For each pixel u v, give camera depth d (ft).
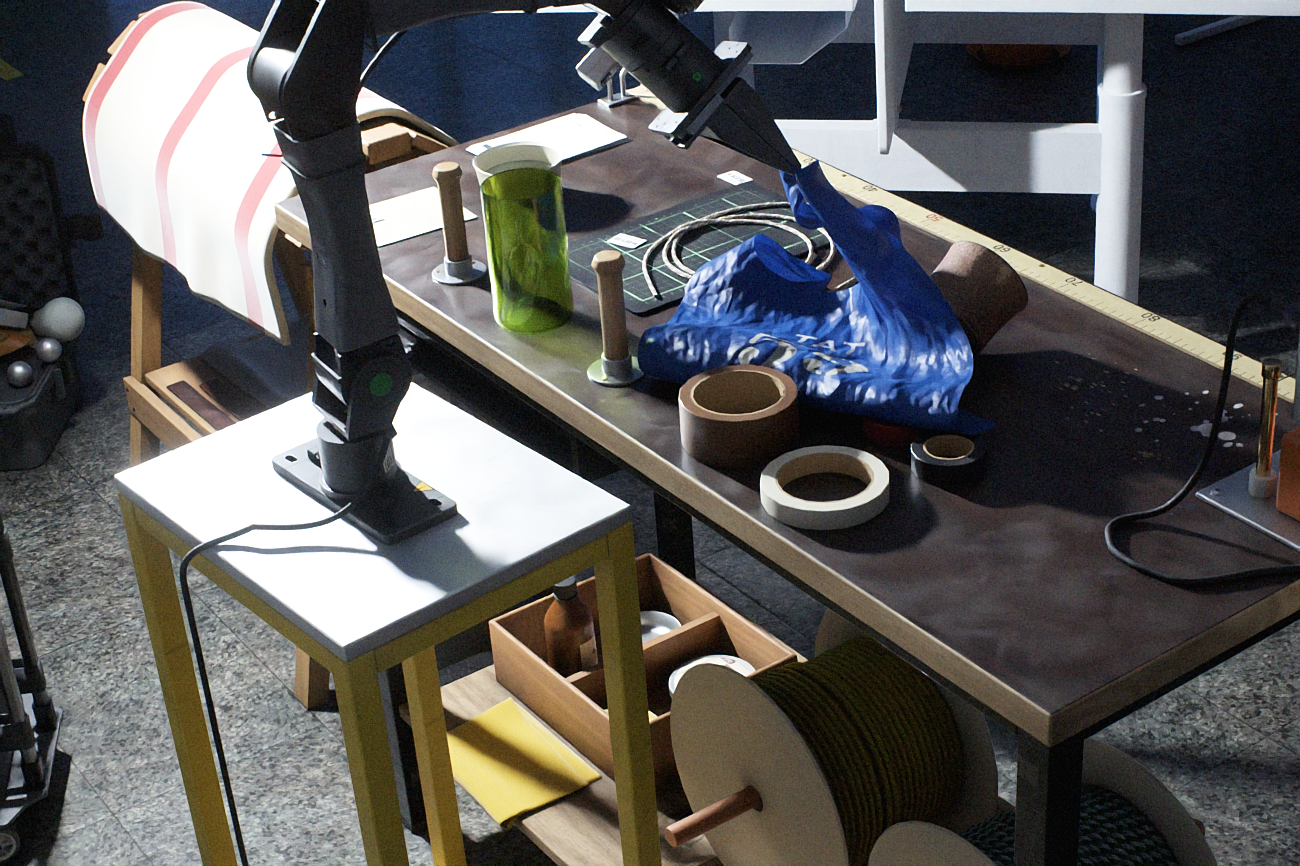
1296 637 9.902
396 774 9.070
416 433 6.578
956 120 15.514
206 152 9.423
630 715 6.449
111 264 14.384
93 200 15.365
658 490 6.329
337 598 5.832
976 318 6.290
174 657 6.758
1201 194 14.166
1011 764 9.276
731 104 6.162
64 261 12.504
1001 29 13.532
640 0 6.068
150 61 10.091
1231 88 15.744
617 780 6.624
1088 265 13.362
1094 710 5.061
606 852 7.972
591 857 7.953
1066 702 5.009
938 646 5.260
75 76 17.695
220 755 6.402
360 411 6.054
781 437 6.016
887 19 10.962
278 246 11.180
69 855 9.159
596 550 6.119
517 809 8.183
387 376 6.052
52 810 9.431
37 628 10.683
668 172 7.829
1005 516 5.713
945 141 11.536
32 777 9.191
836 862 7.086
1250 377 6.234
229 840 7.164
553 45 17.436
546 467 6.352
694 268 7.104
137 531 6.508
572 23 17.869
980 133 11.477
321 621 5.742
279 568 5.980
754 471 5.998
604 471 7.049
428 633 5.817
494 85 16.743
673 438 6.184
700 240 7.286
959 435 5.965
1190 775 9.117
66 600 10.886
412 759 8.996
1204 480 5.796
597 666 8.552
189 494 6.358
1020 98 15.805
